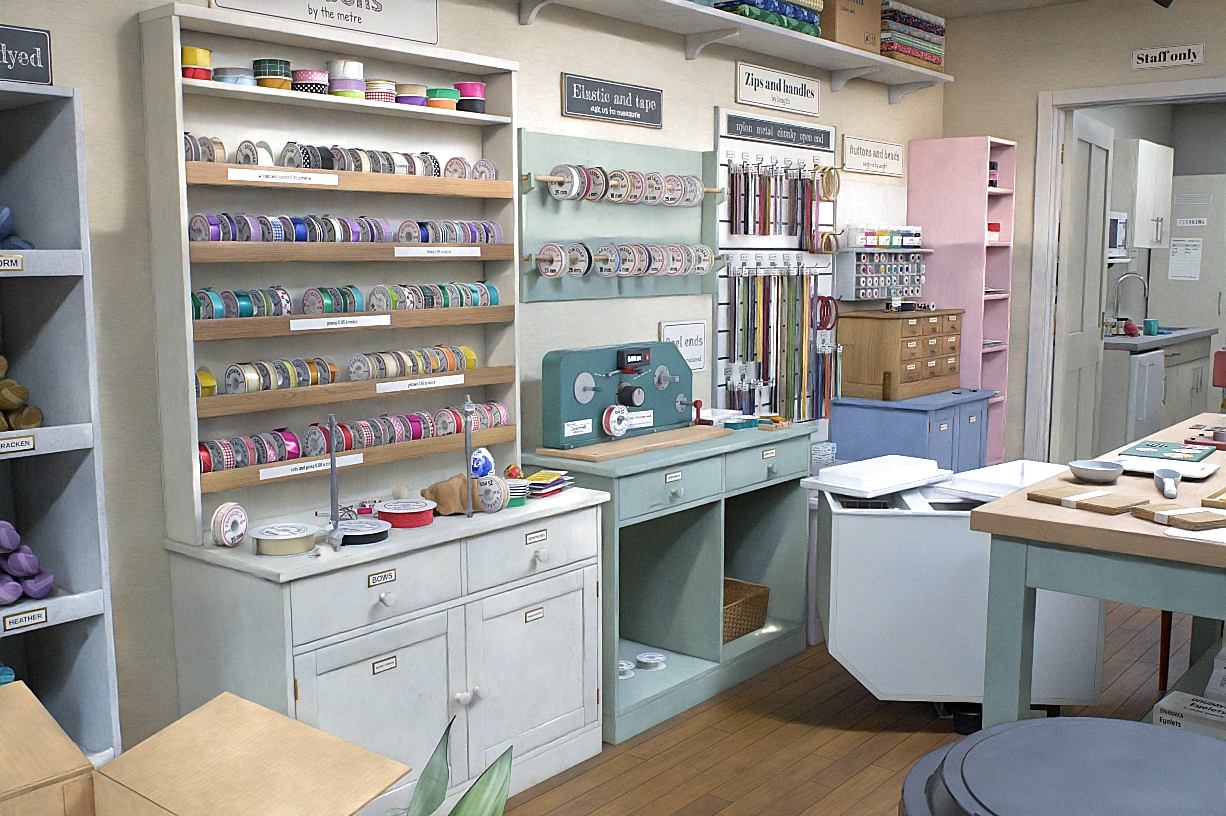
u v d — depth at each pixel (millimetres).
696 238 4180
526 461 3429
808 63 4648
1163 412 6994
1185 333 7166
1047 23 5318
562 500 3105
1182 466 2573
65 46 2425
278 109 2820
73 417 2211
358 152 2905
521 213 3407
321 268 2957
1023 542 2197
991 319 5583
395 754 2717
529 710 3064
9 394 2131
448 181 3095
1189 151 8717
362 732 2635
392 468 3191
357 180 2868
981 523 2214
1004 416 5594
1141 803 1388
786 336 4558
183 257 2528
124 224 2559
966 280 5311
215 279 2730
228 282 2757
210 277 2719
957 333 5279
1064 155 5456
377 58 3026
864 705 3644
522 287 3435
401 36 3085
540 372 3631
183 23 2549
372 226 2954
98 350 2538
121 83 2525
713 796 3031
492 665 2942
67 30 2425
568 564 3135
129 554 2633
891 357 4870
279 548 2521
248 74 2639
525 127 3490
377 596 2629
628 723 3391
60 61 2419
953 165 5292
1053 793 1418
